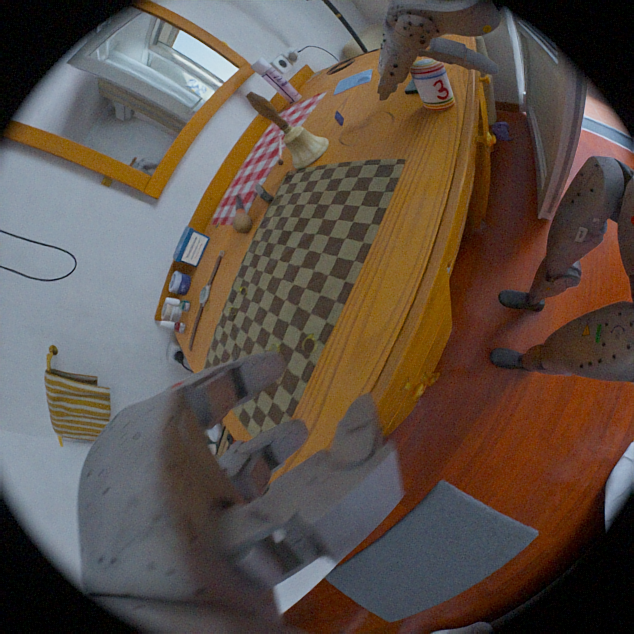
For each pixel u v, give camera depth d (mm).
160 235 473
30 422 215
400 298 182
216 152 478
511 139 611
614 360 74
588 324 129
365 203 225
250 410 267
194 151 433
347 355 202
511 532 317
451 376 721
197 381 93
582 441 287
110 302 421
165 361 604
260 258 324
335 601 569
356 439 63
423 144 191
